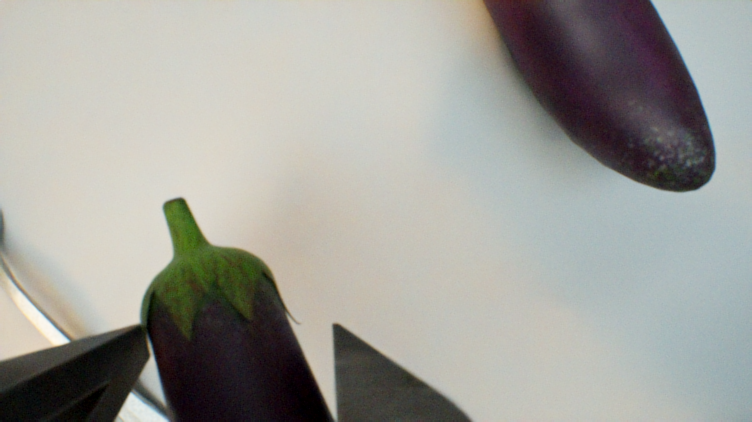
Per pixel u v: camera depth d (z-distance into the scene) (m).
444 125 0.221
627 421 0.233
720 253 0.229
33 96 0.213
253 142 0.218
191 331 0.123
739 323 0.232
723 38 0.223
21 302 0.206
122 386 0.132
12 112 0.213
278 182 0.220
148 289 0.131
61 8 0.211
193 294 0.124
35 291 0.219
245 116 0.217
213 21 0.214
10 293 0.206
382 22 0.217
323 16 0.216
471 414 0.230
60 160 0.215
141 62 0.214
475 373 0.229
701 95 0.224
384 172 0.221
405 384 0.096
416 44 0.218
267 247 0.221
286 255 0.222
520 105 0.221
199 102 0.216
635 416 0.233
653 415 0.234
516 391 0.230
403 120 0.220
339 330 0.133
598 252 0.227
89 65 0.213
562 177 0.224
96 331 0.221
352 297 0.224
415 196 0.222
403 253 0.224
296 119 0.218
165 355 0.125
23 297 0.206
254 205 0.220
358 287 0.224
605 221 0.226
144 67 0.214
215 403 0.118
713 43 0.223
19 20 0.211
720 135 0.226
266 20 0.215
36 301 0.219
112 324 0.221
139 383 0.223
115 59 0.213
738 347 0.233
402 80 0.219
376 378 0.100
